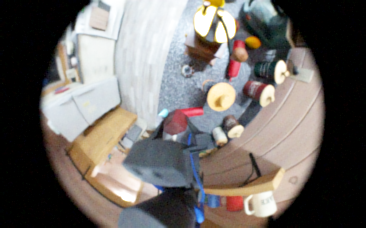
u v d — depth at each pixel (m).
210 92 0.172
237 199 0.083
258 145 0.198
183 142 0.642
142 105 1.559
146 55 0.890
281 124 0.108
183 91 0.350
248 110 0.320
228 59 0.221
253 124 0.273
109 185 0.654
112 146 0.891
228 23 0.058
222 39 0.090
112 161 1.739
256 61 0.176
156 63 0.982
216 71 0.267
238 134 0.285
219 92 0.168
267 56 0.130
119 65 0.970
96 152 0.544
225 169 0.328
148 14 0.379
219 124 0.453
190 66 0.254
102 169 1.052
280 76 0.084
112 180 1.042
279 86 0.123
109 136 0.936
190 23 0.147
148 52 0.858
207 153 0.515
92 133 0.709
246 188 0.066
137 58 0.915
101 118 1.087
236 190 0.086
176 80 0.320
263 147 0.166
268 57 0.129
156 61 0.960
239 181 0.185
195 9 0.094
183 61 0.263
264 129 0.193
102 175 0.844
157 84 1.217
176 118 0.166
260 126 0.222
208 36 0.092
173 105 0.408
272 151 0.113
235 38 0.149
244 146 0.283
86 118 0.522
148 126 2.022
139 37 0.663
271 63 0.097
